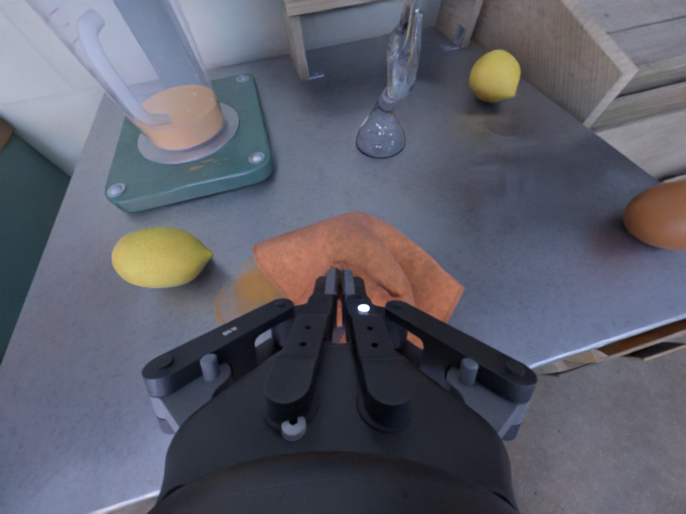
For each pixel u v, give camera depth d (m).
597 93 0.325
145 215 0.294
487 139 0.326
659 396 0.920
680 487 0.798
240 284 0.242
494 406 0.075
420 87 0.396
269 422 0.061
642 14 0.419
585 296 0.217
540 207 0.267
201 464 0.053
